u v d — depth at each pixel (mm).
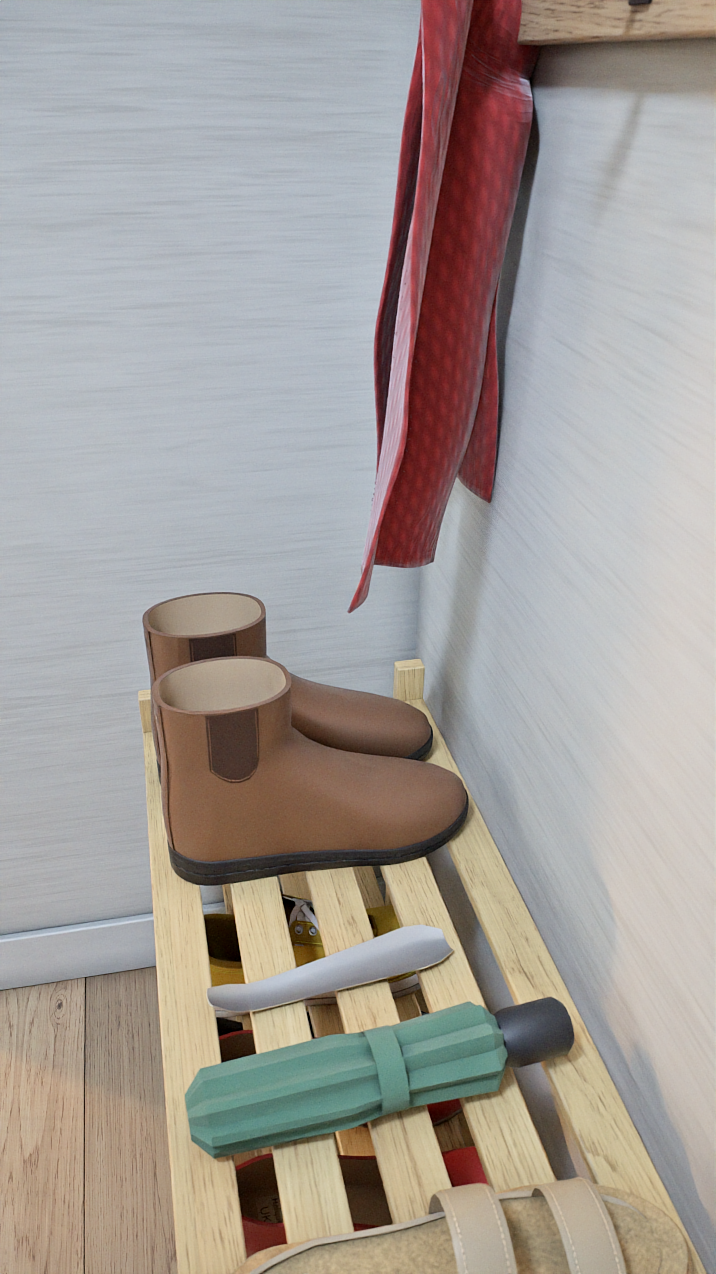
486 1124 608
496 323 760
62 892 1193
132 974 1272
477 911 772
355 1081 584
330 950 730
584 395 622
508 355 743
